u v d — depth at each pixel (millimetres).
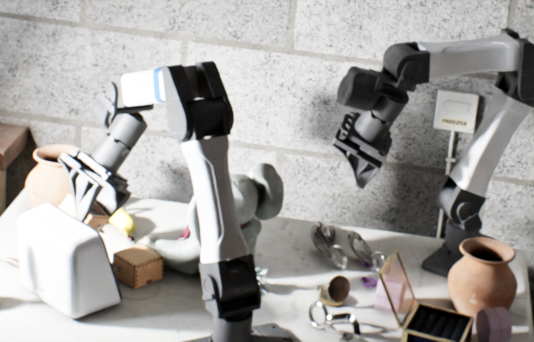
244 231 2221
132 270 2161
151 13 2640
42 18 2671
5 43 2696
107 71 2690
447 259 2369
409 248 2421
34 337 1991
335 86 2644
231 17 2624
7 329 2006
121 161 2231
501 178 2666
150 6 2636
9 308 2068
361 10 2587
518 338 2136
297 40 2622
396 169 2684
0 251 2250
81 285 2021
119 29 2660
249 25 2625
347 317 2048
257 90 2665
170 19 2639
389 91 2224
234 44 2642
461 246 2181
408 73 2200
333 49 2619
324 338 2074
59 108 2728
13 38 2690
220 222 1976
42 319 2045
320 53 2627
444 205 2355
